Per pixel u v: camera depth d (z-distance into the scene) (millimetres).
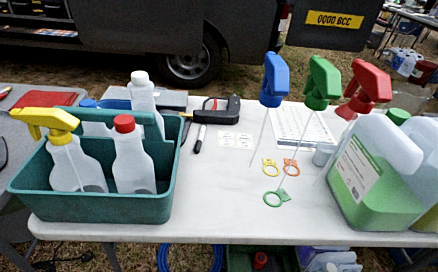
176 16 1983
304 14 2162
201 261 1178
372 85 344
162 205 461
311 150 764
